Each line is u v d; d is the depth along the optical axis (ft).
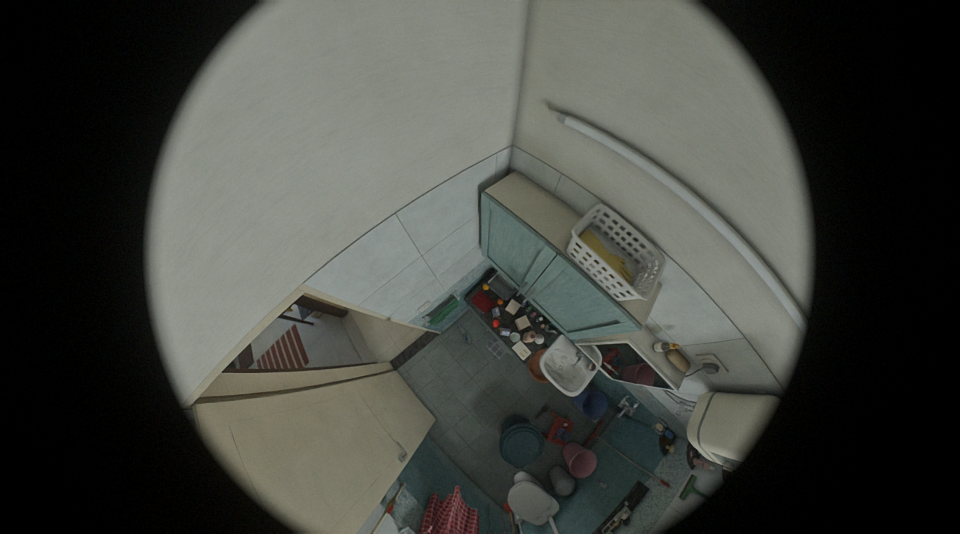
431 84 1.119
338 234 1.451
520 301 5.593
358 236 1.636
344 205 1.326
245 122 0.521
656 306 1.954
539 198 2.324
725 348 1.261
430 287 3.621
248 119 0.525
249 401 1.476
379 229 1.764
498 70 1.352
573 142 1.673
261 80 0.462
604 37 0.828
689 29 0.442
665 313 1.875
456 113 1.454
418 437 4.248
